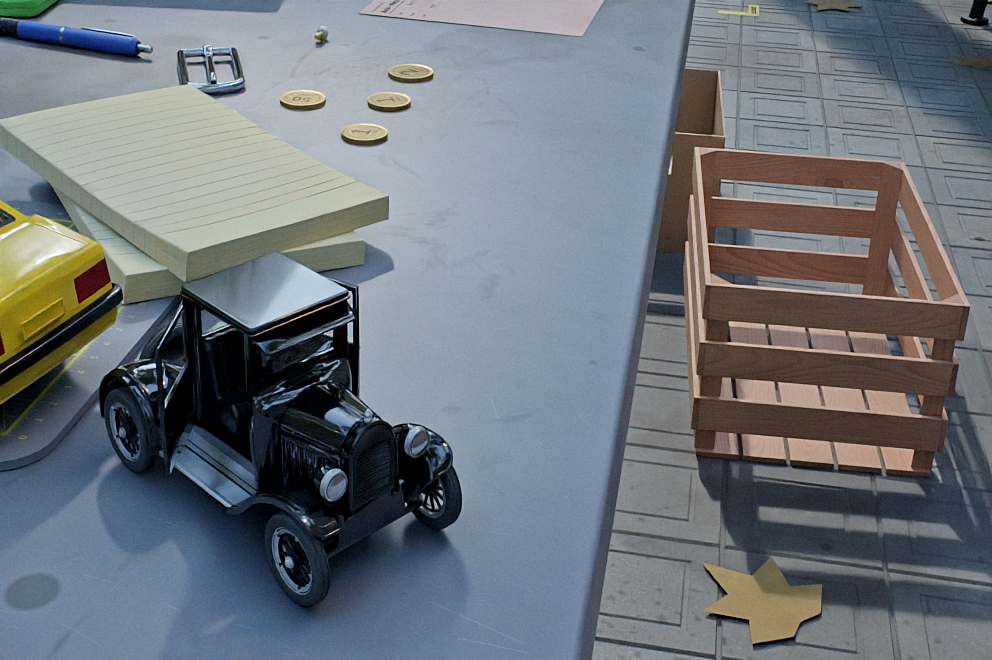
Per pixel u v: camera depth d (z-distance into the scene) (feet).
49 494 1.284
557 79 2.475
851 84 10.947
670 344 6.936
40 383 1.442
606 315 1.650
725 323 5.767
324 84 2.404
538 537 1.250
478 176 2.039
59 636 1.110
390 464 1.179
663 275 7.658
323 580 1.117
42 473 1.314
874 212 7.154
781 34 12.198
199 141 1.891
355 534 1.176
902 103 10.558
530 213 1.921
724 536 5.523
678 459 5.992
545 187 2.010
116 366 1.480
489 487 1.319
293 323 1.175
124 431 1.302
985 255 8.058
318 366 1.216
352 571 1.197
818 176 7.110
